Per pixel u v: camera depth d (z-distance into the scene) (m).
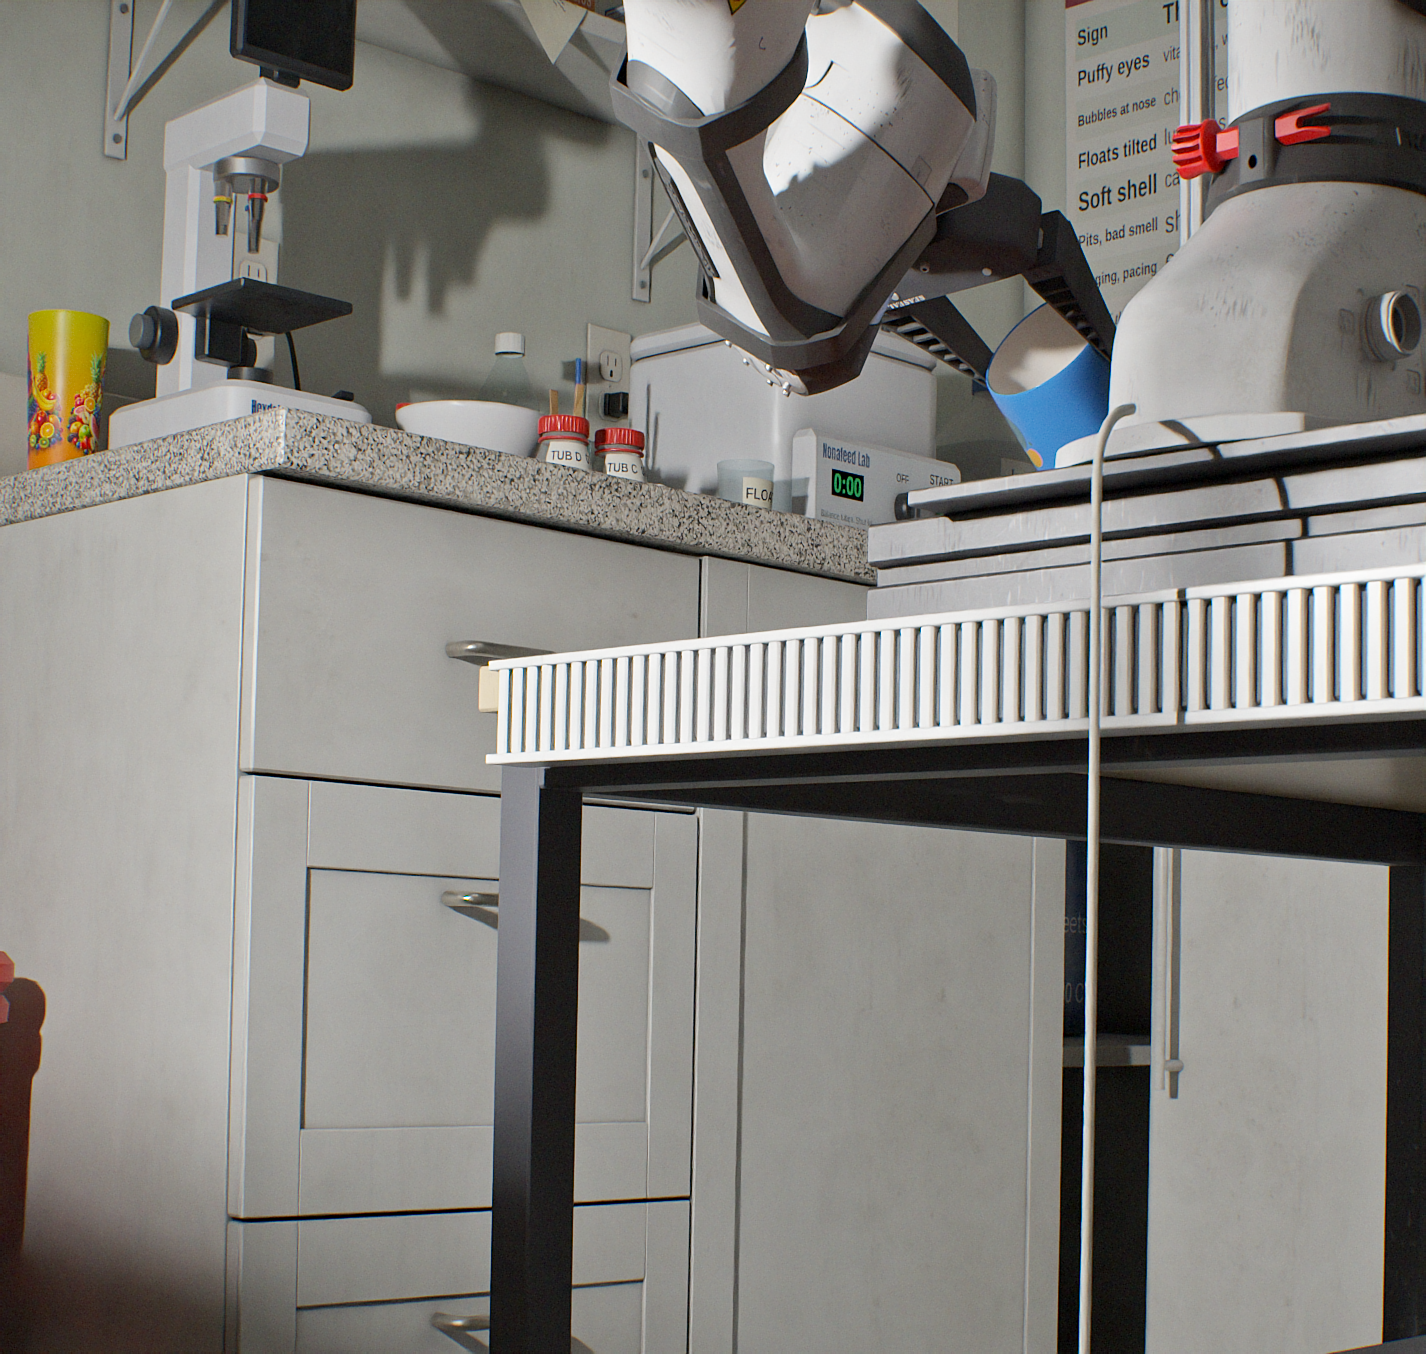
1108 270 3.548
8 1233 2.220
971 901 2.603
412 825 2.087
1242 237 1.084
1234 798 1.835
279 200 2.729
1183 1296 2.626
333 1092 2.024
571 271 3.032
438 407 2.310
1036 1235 2.657
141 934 2.080
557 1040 1.388
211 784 2.015
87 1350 2.109
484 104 2.942
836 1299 2.438
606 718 1.282
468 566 2.144
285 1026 1.988
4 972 2.098
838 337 1.361
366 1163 2.040
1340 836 1.932
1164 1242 2.648
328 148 2.778
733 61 1.198
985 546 1.154
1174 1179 2.645
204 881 2.014
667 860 2.293
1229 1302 2.584
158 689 2.084
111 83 2.572
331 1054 2.024
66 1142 2.152
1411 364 1.084
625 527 2.235
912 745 1.150
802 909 2.422
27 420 2.458
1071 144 3.609
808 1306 2.410
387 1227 2.052
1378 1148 2.469
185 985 2.026
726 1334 2.324
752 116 1.225
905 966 2.526
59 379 2.318
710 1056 2.322
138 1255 2.056
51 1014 2.183
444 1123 2.104
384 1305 2.052
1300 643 0.972
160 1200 2.036
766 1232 2.372
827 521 2.427
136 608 2.118
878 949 2.498
